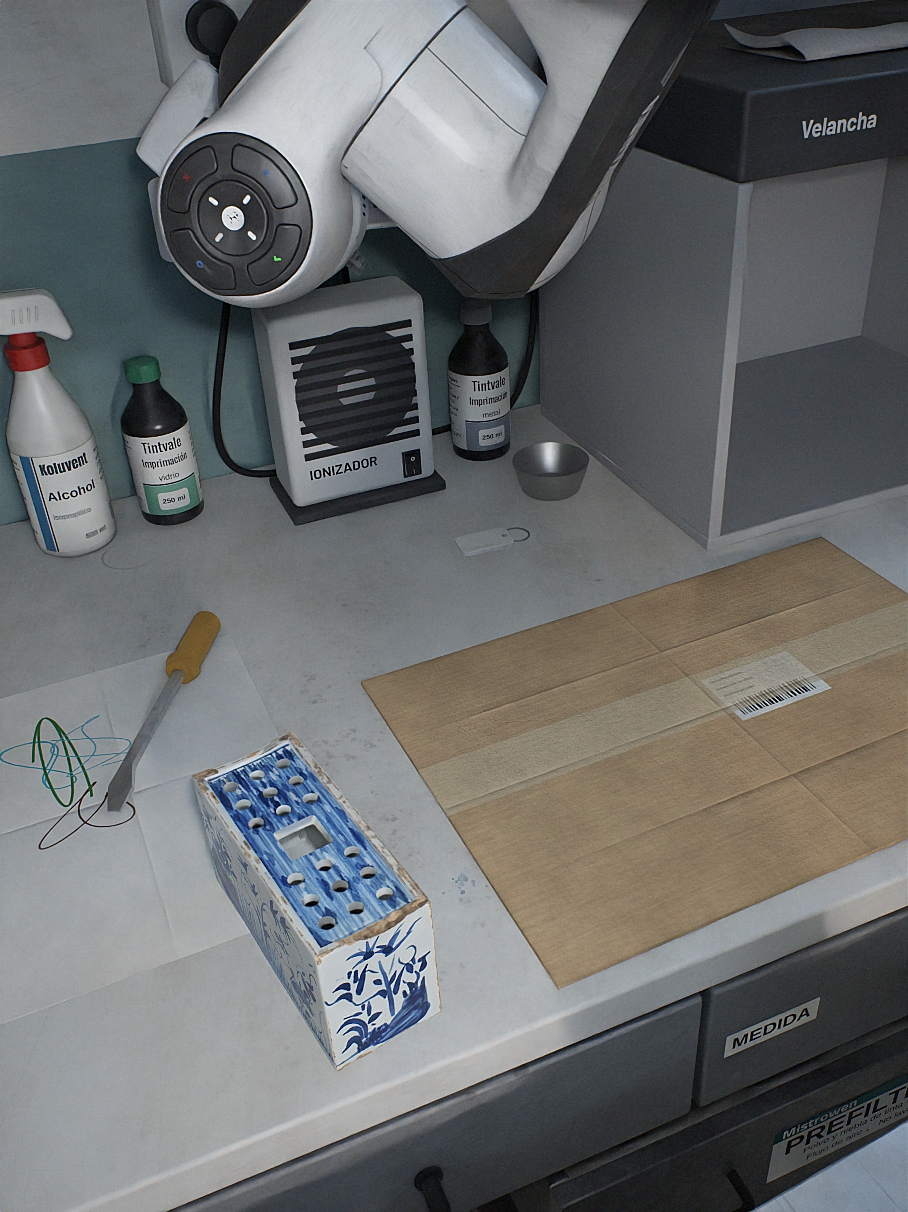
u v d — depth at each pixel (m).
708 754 0.734
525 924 0.627
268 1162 0.548
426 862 0.675
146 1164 0.527
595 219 0.539
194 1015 0.594
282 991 0.603
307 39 0.485
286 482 1.030
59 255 0.964
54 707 0.821
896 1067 0.958
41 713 0.816
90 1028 0.591
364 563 0.964
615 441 1.053
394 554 0.974
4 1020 0.597
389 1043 0.573
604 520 1.002
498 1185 0.688
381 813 0.711
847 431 1.096
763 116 0.762
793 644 0.828
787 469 1.038
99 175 0.944
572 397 1.114
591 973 0.599
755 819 0.683
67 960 0.628
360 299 0.961
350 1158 0.612
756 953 0.624
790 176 1.155
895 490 1.000
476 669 0.824
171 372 1.053
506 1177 0.686
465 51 0.499
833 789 0.701
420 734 0.767
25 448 0.939
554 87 0.405
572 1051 0.646
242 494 1.083
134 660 0.864
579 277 1.035
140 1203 0.525
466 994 0.595
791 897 0.637
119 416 1.055
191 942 0.634
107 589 0.953
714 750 0.737
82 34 0.888
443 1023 0.581
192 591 0.942
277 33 0.493
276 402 0.976
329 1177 0.613
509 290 0.545
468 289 0.551
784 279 1.218
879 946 0.720
